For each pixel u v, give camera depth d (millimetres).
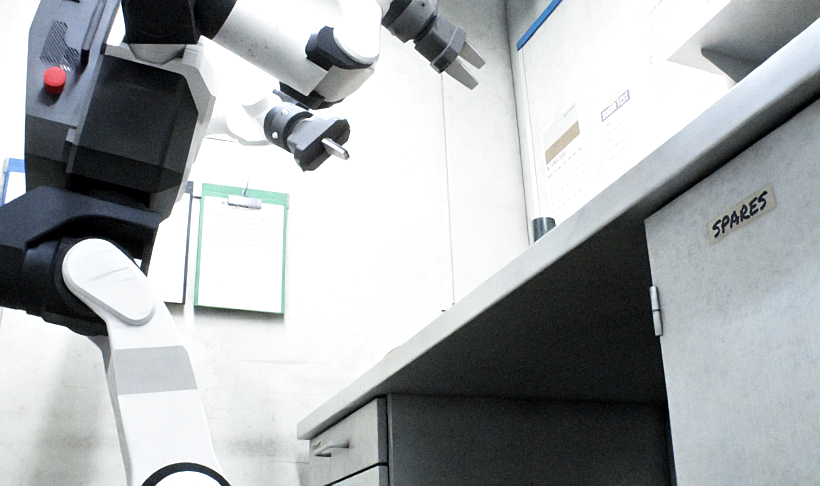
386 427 1561
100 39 1229
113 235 1267
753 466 680
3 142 2046
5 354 1866
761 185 713
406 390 1553
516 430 1630
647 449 1723
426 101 2581
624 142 2107
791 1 1388
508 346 1308
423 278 2350
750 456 685
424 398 1586
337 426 1781
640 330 1261
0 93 2089
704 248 776
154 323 1128
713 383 742
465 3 2797
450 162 2529
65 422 1863
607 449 1689
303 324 2172
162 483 1043
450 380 1495
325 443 1851
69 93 1179
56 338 1925
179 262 2086
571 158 2342
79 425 1873
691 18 1894
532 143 2563
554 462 1634
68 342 1933
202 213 2157
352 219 2338
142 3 1096
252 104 1664
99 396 1915
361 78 1300
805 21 1440
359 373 2179
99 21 1200
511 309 1143
